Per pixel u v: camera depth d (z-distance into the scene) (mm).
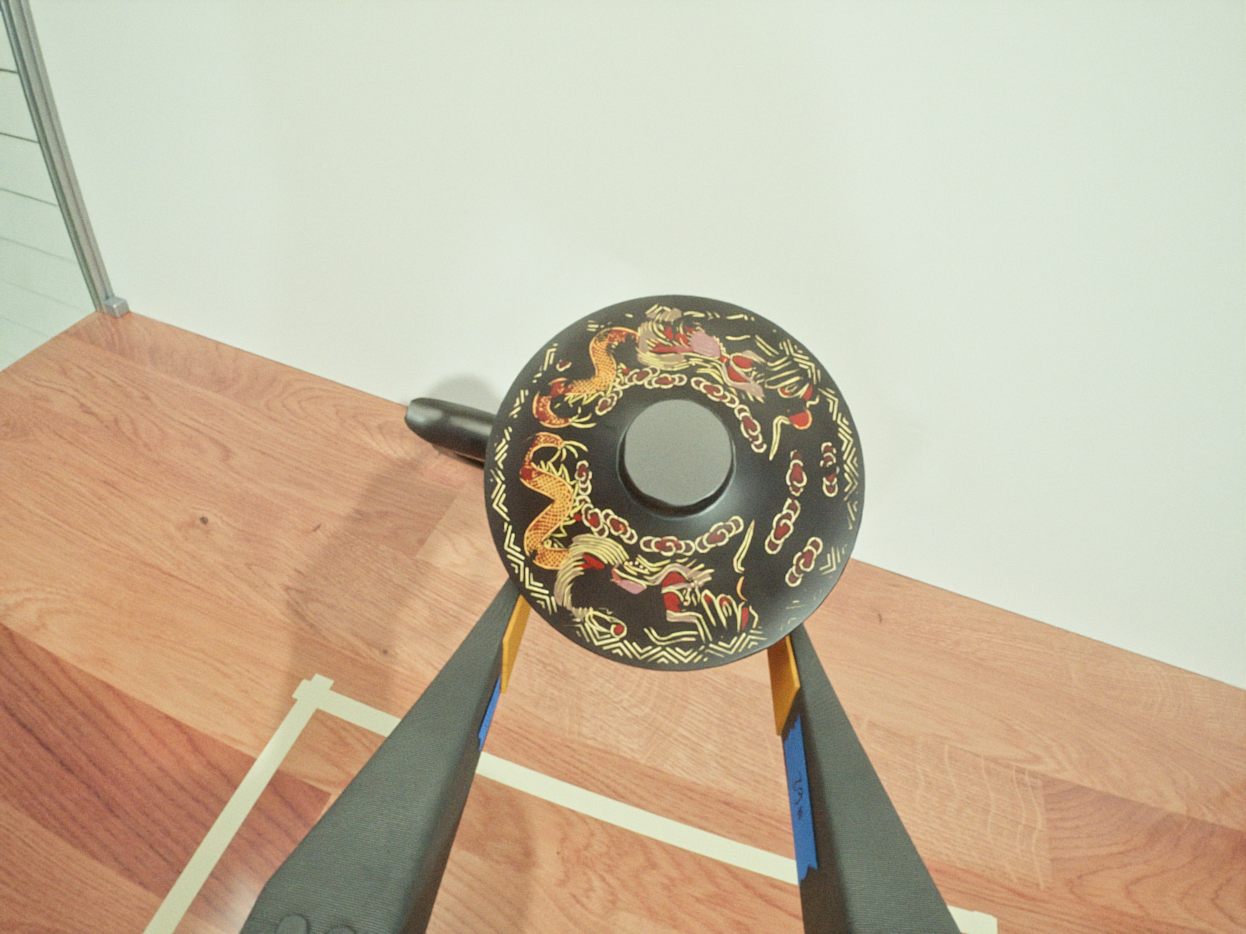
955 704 557
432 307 611
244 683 462
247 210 597
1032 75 365
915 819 477
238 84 515
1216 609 568
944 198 427
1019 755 529
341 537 571
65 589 481
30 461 560
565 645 536
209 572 520
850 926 94
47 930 324
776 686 158
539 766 462
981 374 498
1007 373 491
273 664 477
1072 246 420
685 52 416
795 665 150
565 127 470
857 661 573
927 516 601
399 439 669
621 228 509
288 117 523
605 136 466
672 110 442
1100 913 438
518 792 446
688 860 432
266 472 607
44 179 878
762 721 517
